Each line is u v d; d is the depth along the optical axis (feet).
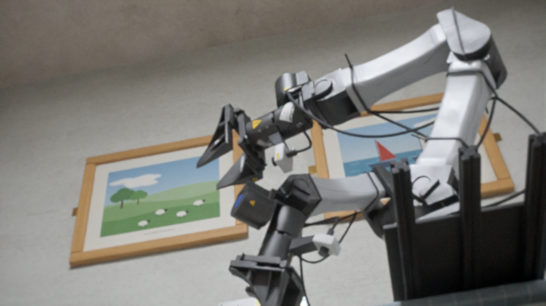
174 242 5.879
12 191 6.790
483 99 3.482
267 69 7.371
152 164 6.646
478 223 2.676
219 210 6.088
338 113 3.999
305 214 4.271
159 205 6.261
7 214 6.582
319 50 7.432
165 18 7.547
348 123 6.541
